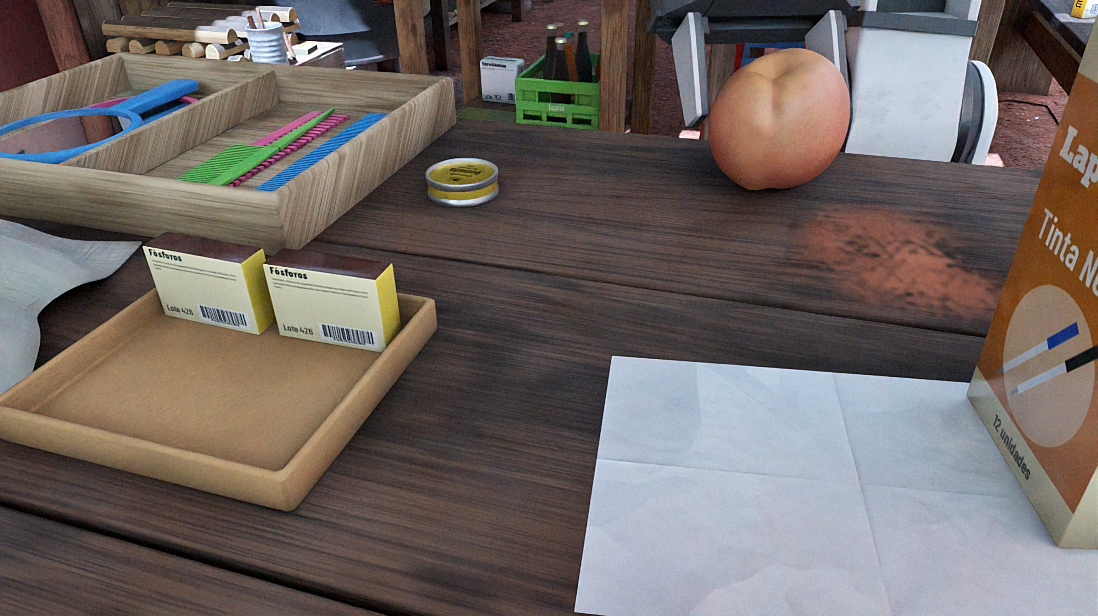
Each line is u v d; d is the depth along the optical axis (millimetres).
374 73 575
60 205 438
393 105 582
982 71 762
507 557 240
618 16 1820
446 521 252
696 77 450
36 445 283
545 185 481
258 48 2190
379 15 2604
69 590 233
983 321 345
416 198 468
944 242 409
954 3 736
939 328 344
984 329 340
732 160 443
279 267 317
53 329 353
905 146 753
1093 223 223
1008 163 2287
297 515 256
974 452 275
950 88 732
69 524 263
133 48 2272
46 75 2501
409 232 430
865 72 733
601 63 1890
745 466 271
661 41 3613
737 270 388
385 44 2661
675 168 500
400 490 265
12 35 2377
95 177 419
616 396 305
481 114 2270
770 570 233
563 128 568
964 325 343
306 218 415
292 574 237
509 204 459
